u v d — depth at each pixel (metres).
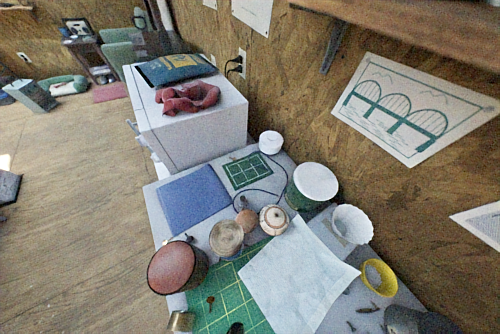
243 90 0.801
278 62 0.509
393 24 0.126
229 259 0.394
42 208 1.331
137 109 0.464
